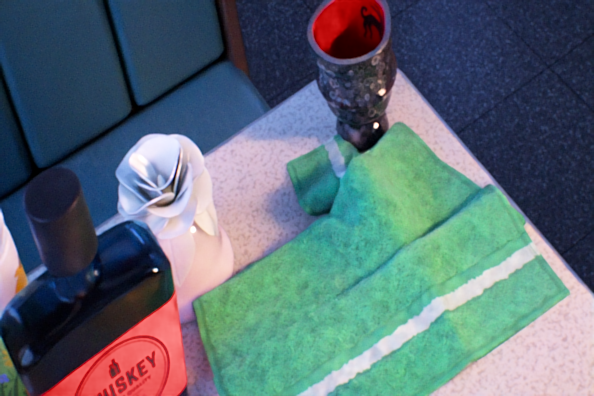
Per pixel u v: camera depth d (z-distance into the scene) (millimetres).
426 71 2253
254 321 986
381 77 1051
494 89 2205
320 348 959
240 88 1604
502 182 2068
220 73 1625
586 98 2166
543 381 940
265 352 955
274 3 2419
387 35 1034
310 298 995
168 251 968
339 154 1092
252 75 2299
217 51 1617
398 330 967
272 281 1008
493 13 2328
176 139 975
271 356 954
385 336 964
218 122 1569
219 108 1585
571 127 2128
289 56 2320
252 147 1126
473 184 1064
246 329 981
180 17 1553
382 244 992
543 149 2104
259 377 947
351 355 958
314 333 963
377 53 1023
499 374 948
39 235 793
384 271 981
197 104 1594
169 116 1586
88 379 867
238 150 1126
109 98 1543
